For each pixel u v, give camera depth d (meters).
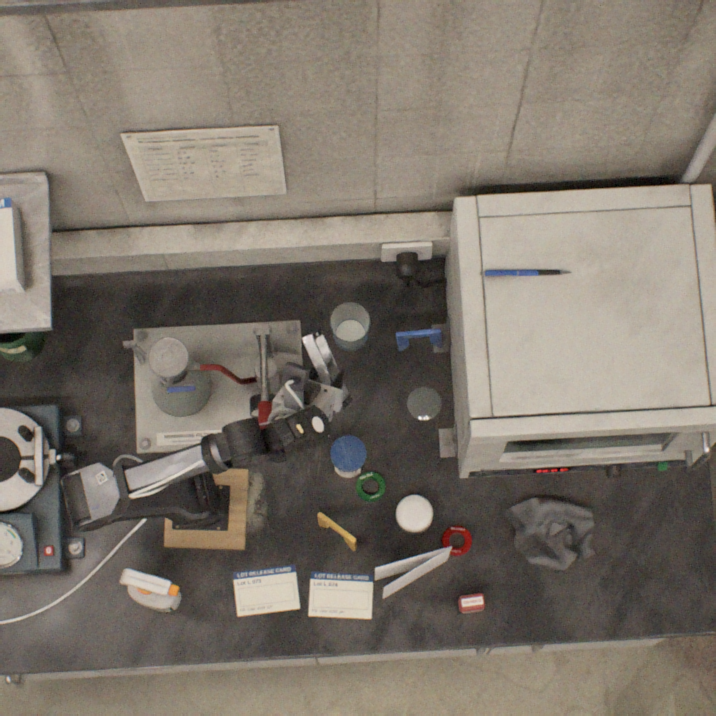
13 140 2.687
